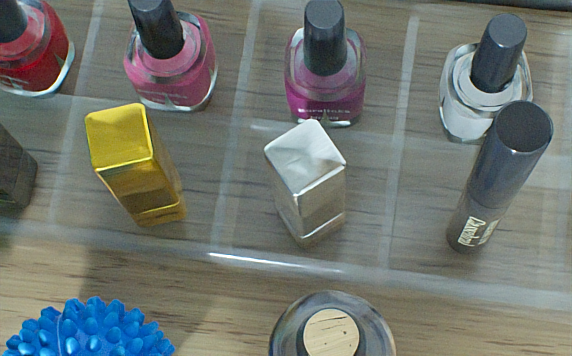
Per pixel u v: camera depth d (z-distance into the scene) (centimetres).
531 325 37.5
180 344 37.9
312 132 31.7
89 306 33.3
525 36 32.6
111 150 31.8
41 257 39.2
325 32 33.1
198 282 38.6
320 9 33.2
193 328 38.1
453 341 37.5
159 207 36.8
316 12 33.1
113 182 33.1
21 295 38.7
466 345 37.4
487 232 34.7
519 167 27.4
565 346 37.3
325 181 31.4
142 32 35.0
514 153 26.5
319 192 32.2
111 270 38.9
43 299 38.7
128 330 33.3
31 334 33.2
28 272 39.0
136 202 35.6
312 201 32.6
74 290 38.7
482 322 37.7
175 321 38.2
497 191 29.8
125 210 36.6
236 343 37.8
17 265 39.1
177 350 37.9
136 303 38.5
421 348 37.5
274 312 38.1
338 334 27.7
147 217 37.7
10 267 39.1
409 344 37.5
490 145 27.3
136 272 38.8
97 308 34.1
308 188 31.2
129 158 31.7
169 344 34.3
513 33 32.6
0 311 38.6
